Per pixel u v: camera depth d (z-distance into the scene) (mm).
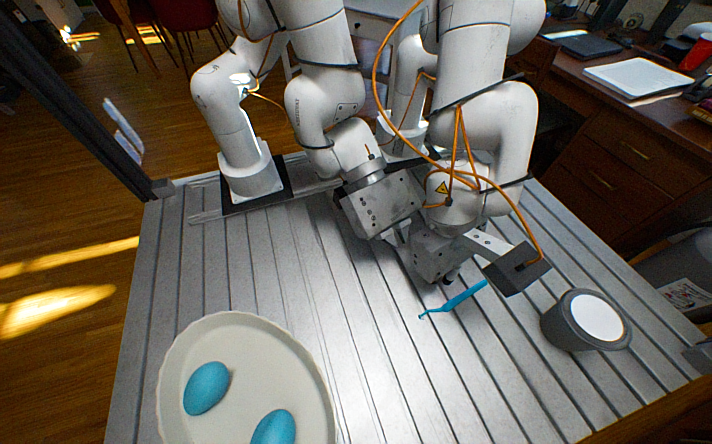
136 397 432
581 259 566
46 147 2014
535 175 1732
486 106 303
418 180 725
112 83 2615
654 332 476
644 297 515
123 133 2104
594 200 1086
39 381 1078
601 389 427
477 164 351
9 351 1149
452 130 328
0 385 1072
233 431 399
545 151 1461
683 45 1051
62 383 1072
